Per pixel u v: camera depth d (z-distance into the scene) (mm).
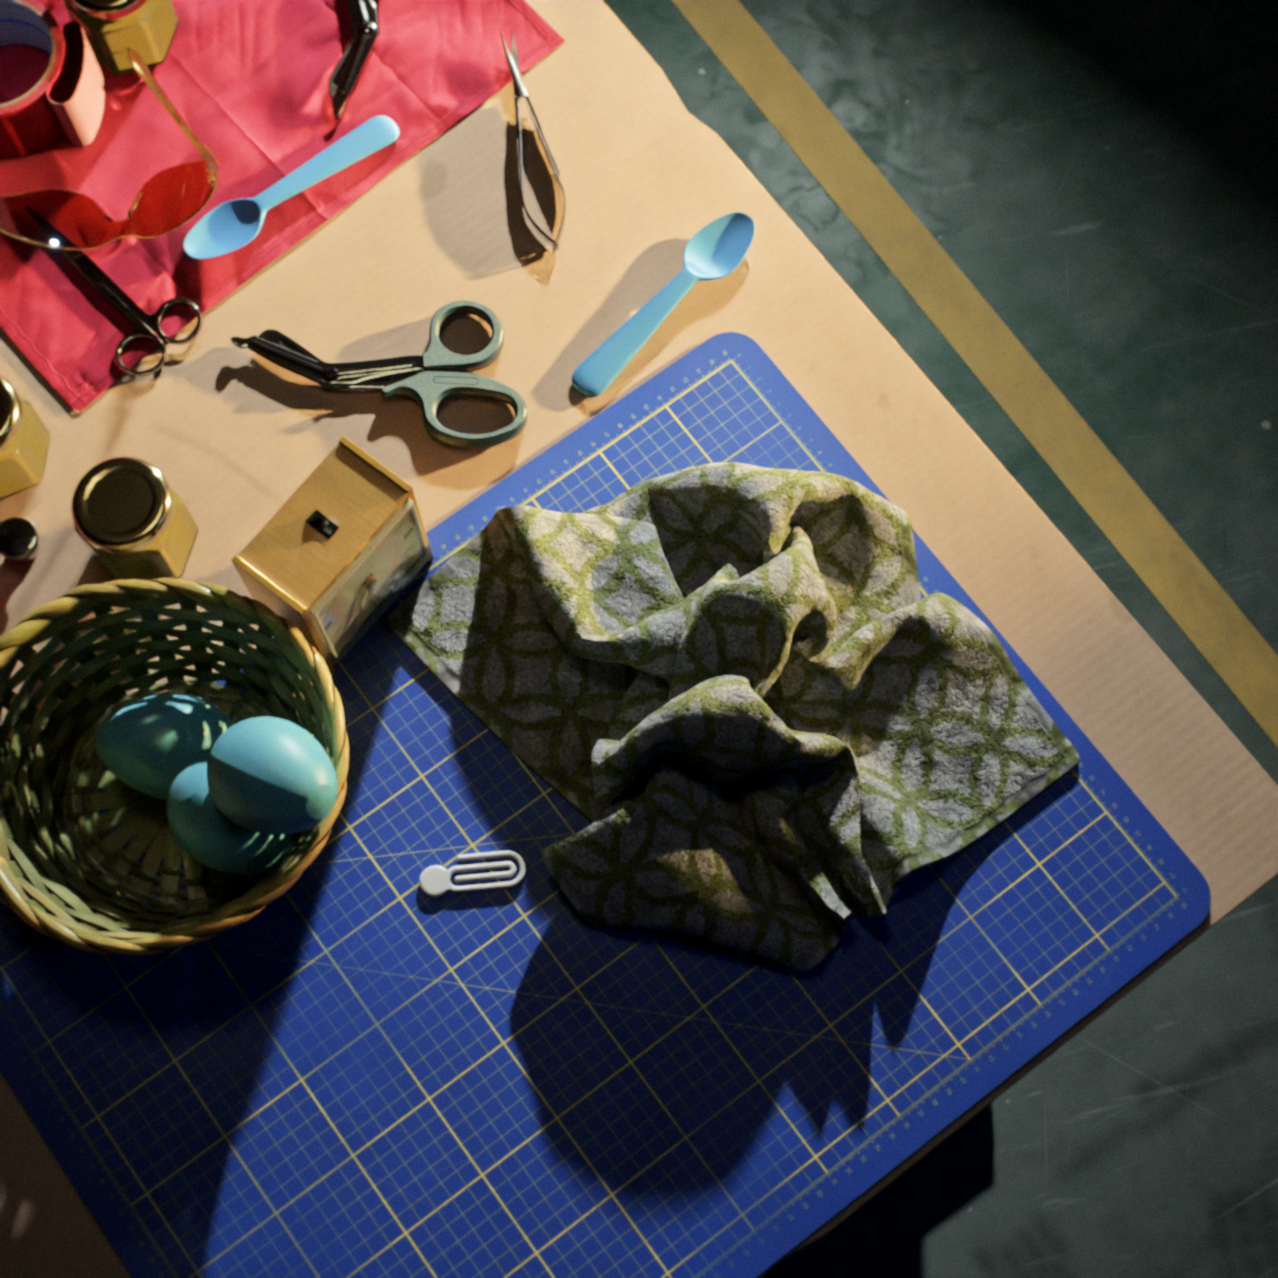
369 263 1272
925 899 1147
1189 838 1161
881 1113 1111
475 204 1285
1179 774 1172
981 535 1217
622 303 1264
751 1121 1110
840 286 1267
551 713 1175
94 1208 1097
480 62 1315
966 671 1173
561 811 1163
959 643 1172
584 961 1137
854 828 1122
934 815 1155
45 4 1328
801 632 1153
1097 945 1139
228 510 1222
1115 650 1195
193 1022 1127
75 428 1239
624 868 1109
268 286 1268
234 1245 1091
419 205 1285
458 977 1134
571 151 1296
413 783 1168
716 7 2226
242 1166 1103
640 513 1205
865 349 1254
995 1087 1119
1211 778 1171
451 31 1322
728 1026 1126
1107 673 1191
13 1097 1118
